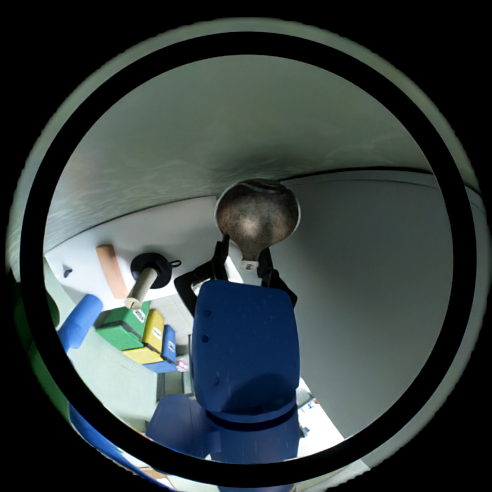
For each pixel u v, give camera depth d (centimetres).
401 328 5.2
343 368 11.0
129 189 7.3
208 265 11.8
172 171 6.8
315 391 17.3
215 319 7.8
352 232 8.8
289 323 10.1
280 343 8.4
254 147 5.1
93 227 21.3
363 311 8.8
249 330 8.1
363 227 7.7
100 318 53.4
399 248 5.3
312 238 13.7
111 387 33.4
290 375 7.0
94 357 34.7
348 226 9.0
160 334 93.4
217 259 12.2
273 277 14.0
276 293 11.8
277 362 7.3
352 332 10.0
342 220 9.4
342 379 11.0
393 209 5.1
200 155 5.3
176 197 22.3
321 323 14.8
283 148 5.3
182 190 15.6
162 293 39.3
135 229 27.6
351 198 7.9
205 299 8.5
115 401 28.4
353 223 8.5
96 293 27.8
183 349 149.4
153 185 8.7
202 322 7.4
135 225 27.2
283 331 9.2
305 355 19.9
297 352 8.7
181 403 5.8
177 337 133.8
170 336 110.9
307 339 18.6
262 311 9.6
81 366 22.2
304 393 133.3
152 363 74.8
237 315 8.5
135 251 30.0
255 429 5.3
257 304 9.9
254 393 5.4
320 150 5.0
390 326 6.1
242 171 10.3
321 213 11.5
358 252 8.7
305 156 6.3
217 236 38.6
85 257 22.5
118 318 55.9
